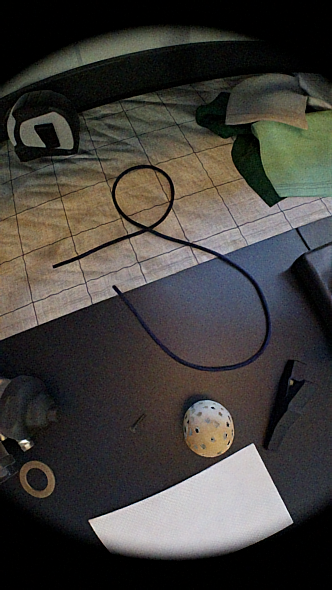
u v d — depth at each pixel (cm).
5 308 25.3
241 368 23.6
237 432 21.9
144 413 22.2
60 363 23.7
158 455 21.3
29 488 19.9
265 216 28.5
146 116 33.7
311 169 29.9
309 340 24.4
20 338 24.4
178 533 18.9
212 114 33.0
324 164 29.6
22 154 29.6
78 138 31.2
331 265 23.4
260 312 25.2
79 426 22.0
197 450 17.0
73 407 22.5
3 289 25.9
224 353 24.0
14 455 21.0
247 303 25.5
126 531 18.9
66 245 27.4
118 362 23.8
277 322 24.9
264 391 22.9
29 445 20.0
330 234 28.0
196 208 28.8
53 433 21.8
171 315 25.2
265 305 25.0
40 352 24.0
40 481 20.3
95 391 23.0
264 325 24.8
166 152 31.5
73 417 22.2
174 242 27.5
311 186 29.5
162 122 33.3
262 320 25.0
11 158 31.7
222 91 35.7
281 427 20.6
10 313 25.1
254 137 31.0
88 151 31.7
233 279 26.3
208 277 26.4
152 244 27.4
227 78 36.9
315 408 22.4
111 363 23.8
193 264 26.7
